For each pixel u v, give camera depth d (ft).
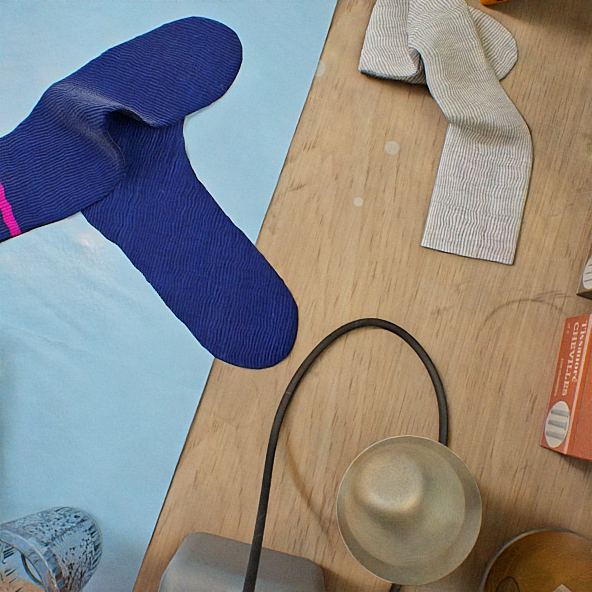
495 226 1.315
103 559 1.243
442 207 1.321
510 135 1.313
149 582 1.242
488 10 1.386
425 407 1.282
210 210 1.318
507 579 1.142
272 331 1.289
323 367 1.292
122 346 1.292
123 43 1.358
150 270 1.303
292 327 1.291
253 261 1.306
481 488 1.262
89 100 1.260
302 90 1.360
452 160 1.333
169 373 1.286
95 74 1.345
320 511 1.257
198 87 1.346
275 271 1.309
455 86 1.271
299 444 1.273
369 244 1.323
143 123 1.301
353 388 1.287
